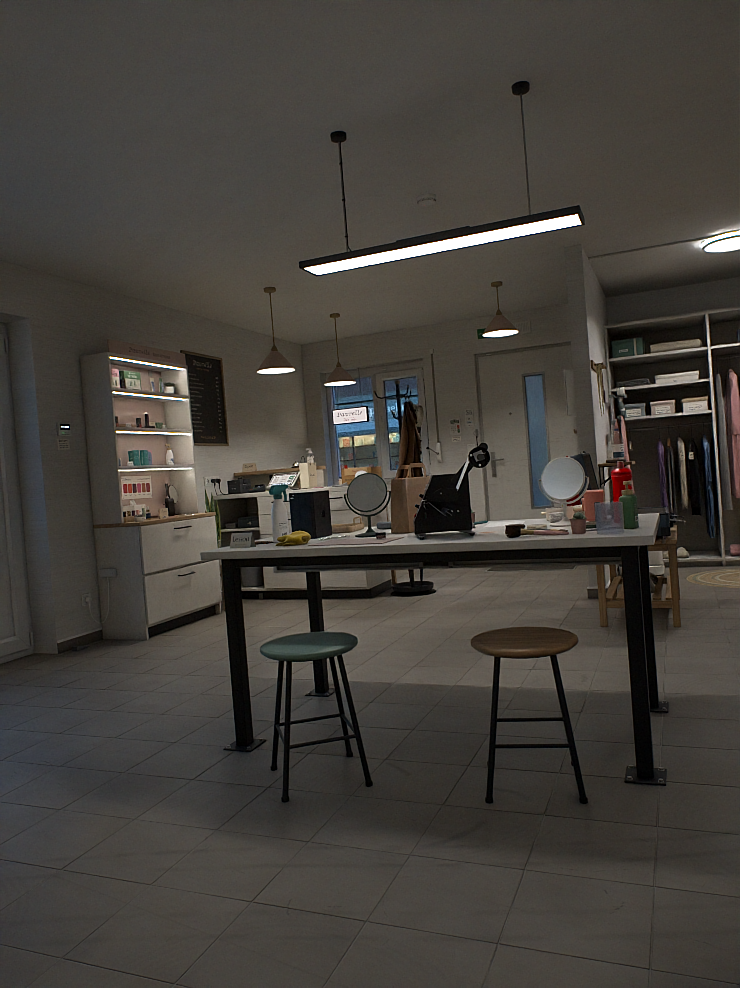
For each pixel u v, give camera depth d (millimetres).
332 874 1898
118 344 5191
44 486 4839
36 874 2014
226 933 1683
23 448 4883
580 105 3191
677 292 6872
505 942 1576
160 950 1640
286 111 3046
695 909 1638
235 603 2841
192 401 6378
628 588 2301
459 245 3148
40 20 2347
